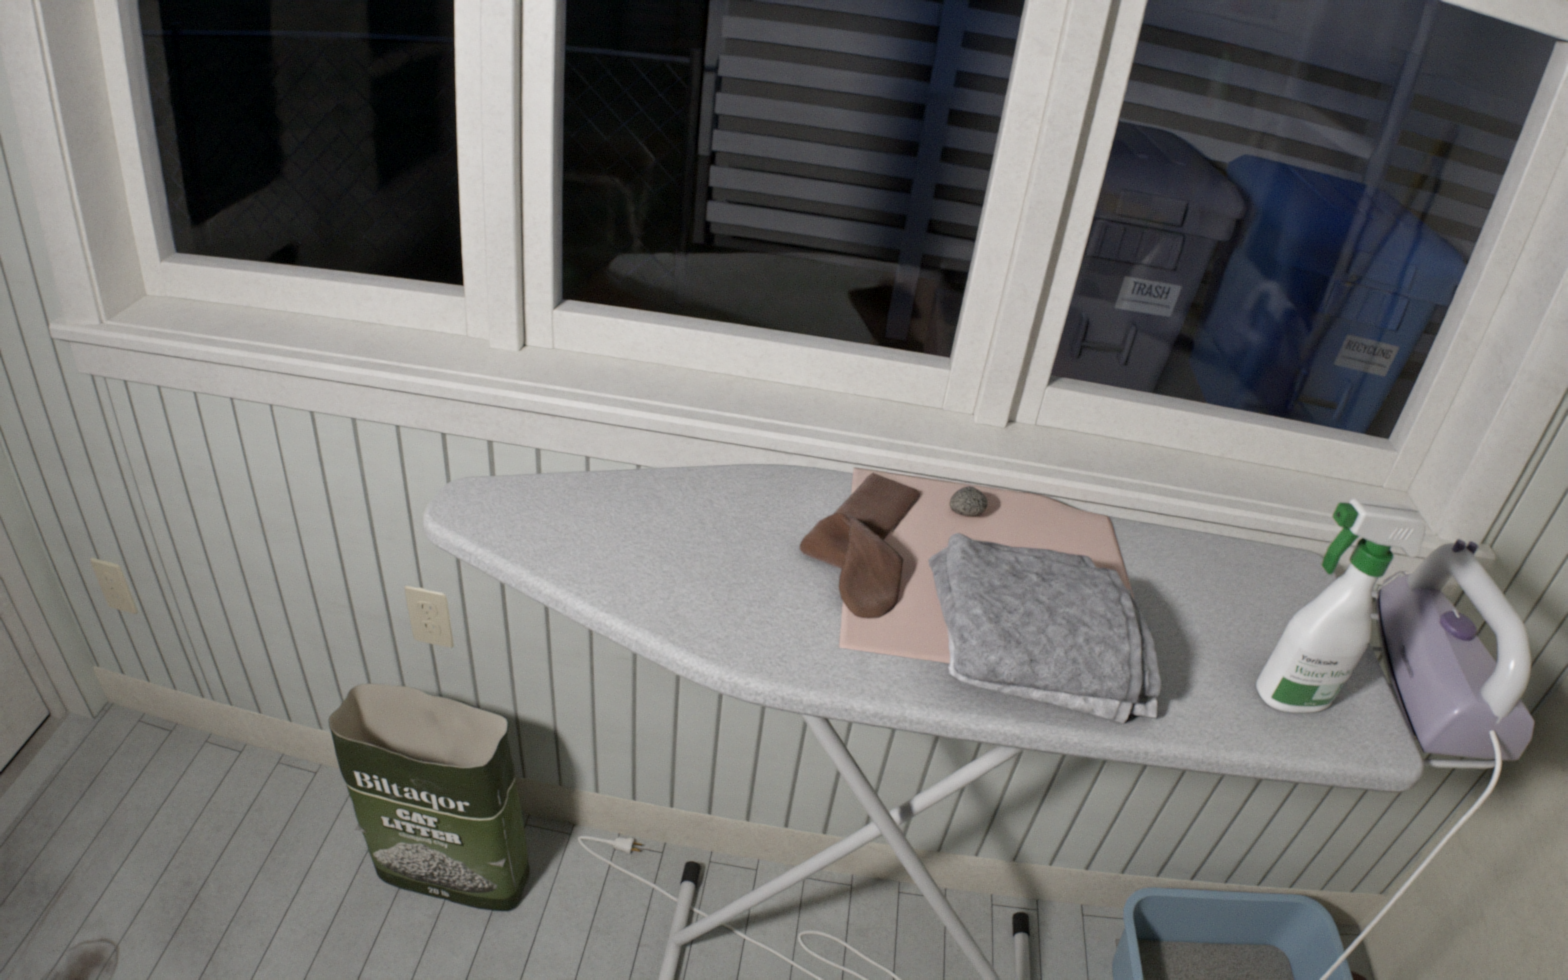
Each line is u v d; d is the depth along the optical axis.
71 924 1.283
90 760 1.548
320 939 1.367
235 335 1.161
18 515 1.378
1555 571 1.098
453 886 1.426
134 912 1.329
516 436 1.166
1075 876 1.551
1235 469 1.161
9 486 1.349
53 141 1.003
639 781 1.541
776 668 0.820
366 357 1.147
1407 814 1.394
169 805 1.510
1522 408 0.971
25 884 1.317
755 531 0.977
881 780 1.465
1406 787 0.787
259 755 1.639
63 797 1.471
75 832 1.420
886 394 1.192
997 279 1.088
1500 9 0.830
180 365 1.169
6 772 1.483
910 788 1.467
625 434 1.145
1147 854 1.505
